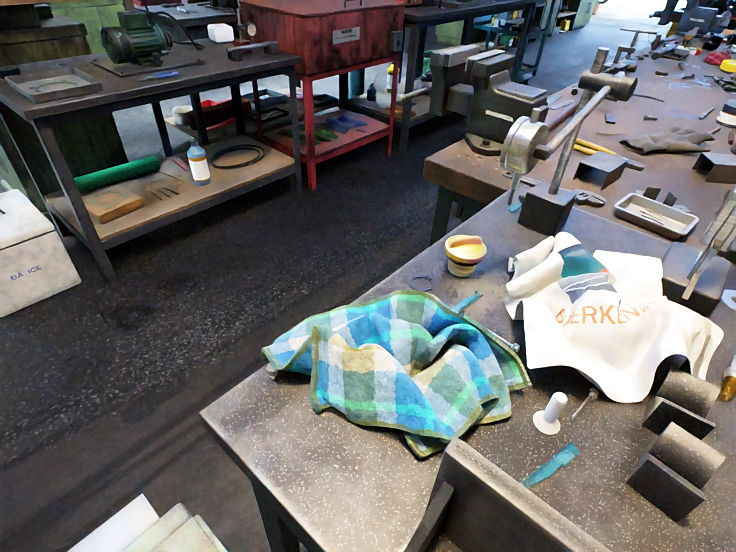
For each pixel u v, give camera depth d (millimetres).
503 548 257
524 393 416
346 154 2973
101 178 2015
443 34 5898
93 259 1967
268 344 1618
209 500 1178
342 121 2857
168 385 1459
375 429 380
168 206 1939
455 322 420
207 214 2303
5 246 1565
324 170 2768
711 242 476
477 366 392
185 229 2185
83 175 1992
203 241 2111
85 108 1484
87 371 1490
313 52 2087
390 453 363
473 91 979
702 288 505
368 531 316
